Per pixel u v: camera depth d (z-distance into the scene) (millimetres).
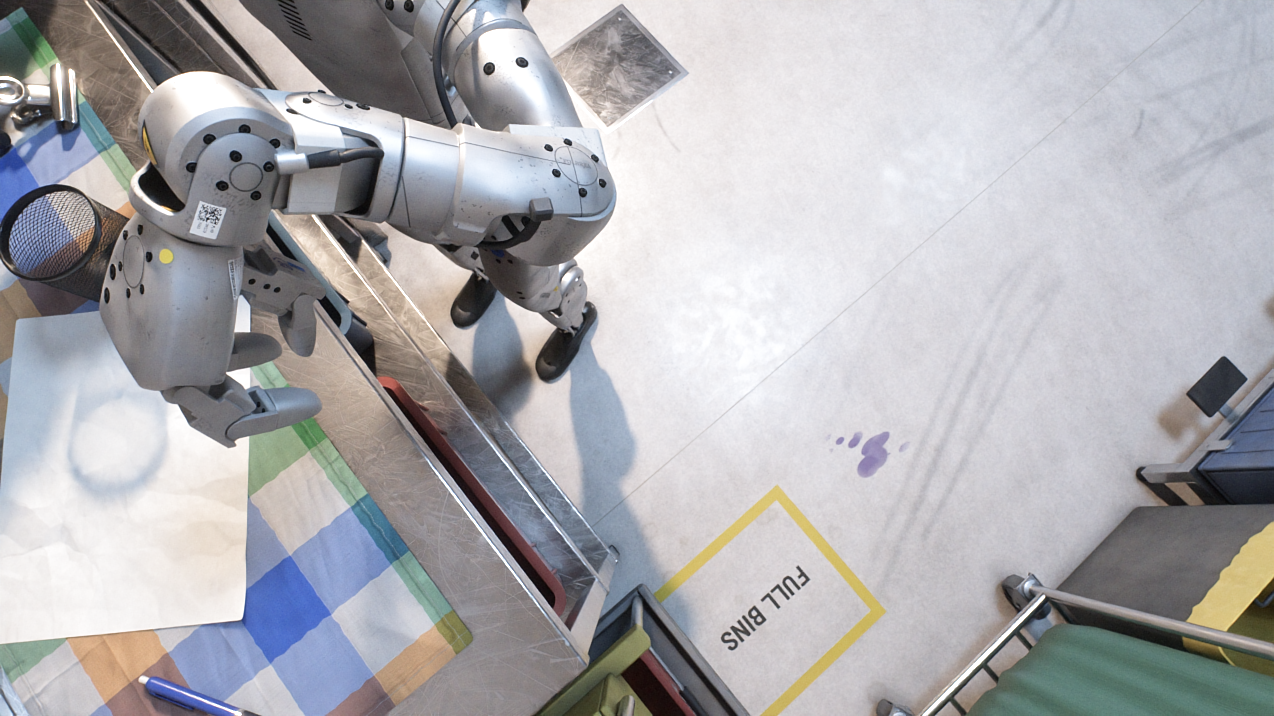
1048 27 1725
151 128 285
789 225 1597
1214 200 1627
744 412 1501
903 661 1393
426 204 354
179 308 306
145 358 314
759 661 1390
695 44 1700
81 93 636
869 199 1614
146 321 309
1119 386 1524
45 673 524
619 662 923
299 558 546
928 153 1643
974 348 1539
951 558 1438
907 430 1496
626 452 1479
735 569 1428
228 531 549
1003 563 1437
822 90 1676
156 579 540
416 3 432
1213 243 1602
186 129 276
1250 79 1702
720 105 1663
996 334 1546
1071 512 1462
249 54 1397
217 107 281
